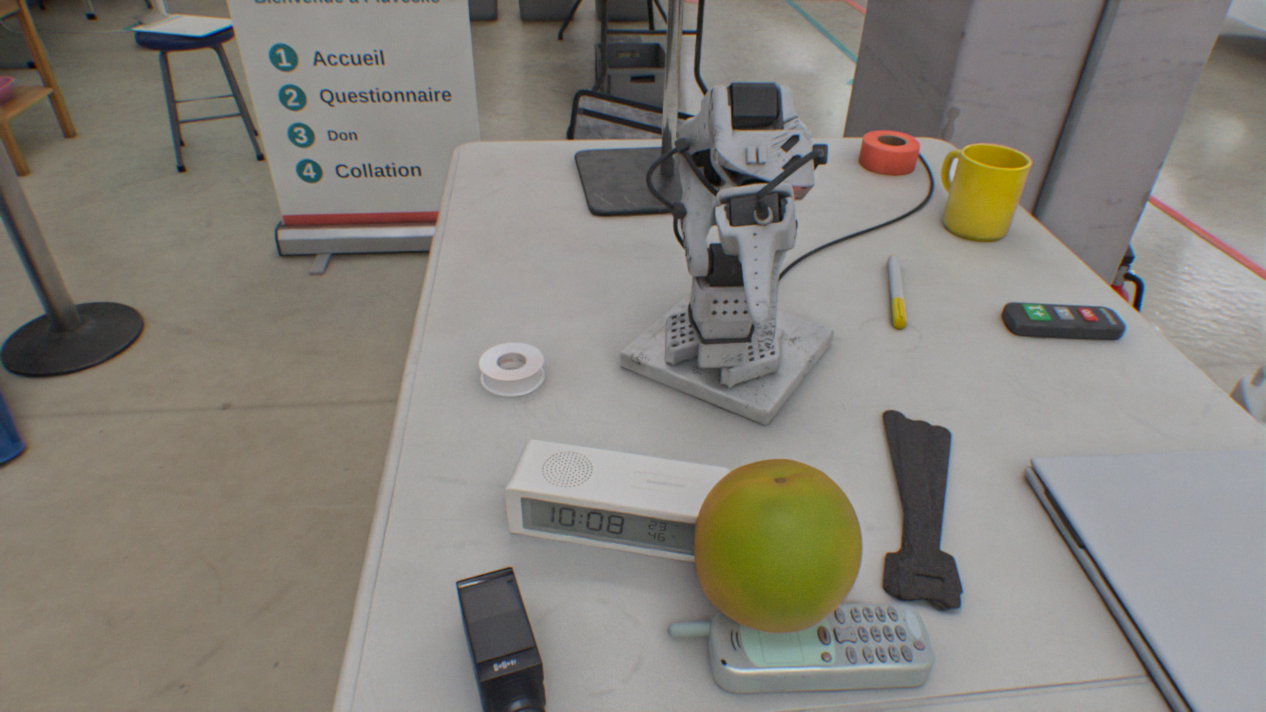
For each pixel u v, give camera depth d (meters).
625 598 0.522
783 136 0.511
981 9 1.218
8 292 2.152
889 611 0.491
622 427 0.659
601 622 0.507
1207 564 0.531
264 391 1.842
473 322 0.778
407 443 0.636
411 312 2.128
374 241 2.343
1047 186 1.399
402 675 0.472
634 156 1.103
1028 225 0.990
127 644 1.300
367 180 2.273
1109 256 1.524
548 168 1.085
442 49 2.077
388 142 2.213
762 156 0.503
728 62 4.104
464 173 1.064
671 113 0.999
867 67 1.630
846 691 0.473
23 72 3.703
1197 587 0.515
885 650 0.470
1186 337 2.145
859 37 4.609
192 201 2.632
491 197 1.006
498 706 0.425
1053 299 0.847
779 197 0.500
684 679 0.476
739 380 0.680
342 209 2.319
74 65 3.803
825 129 3.350
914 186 1.075
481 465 0.618
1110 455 0.618
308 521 1.529
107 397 1.807
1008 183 0.901
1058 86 1.306
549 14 4.657
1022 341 0.780
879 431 0.665
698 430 0.659
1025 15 1.230
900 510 0.593
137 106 3.355
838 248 0.924
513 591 0.474
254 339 2.008
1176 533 0.553
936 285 0.863
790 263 0.892
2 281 2.197
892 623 0.485
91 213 2.544
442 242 0.907
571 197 1.013
